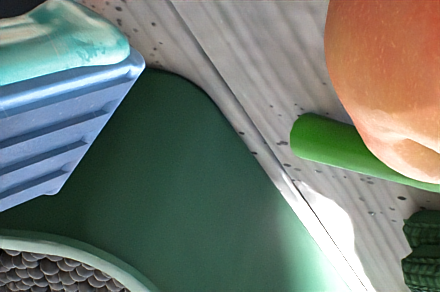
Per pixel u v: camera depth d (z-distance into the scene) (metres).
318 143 0.338
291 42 0.321
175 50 0.353
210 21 0.328
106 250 0.311
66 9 0.102
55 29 0.098
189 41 0.345
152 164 0.335
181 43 0.348
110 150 0.337
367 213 0.410
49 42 0.095
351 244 0.443
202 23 0.331
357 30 0.207
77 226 0.316
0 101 0.086
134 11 0.341
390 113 0.202
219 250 0.365
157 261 0.328
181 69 0.364
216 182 0.366
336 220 0.427
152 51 0.360
